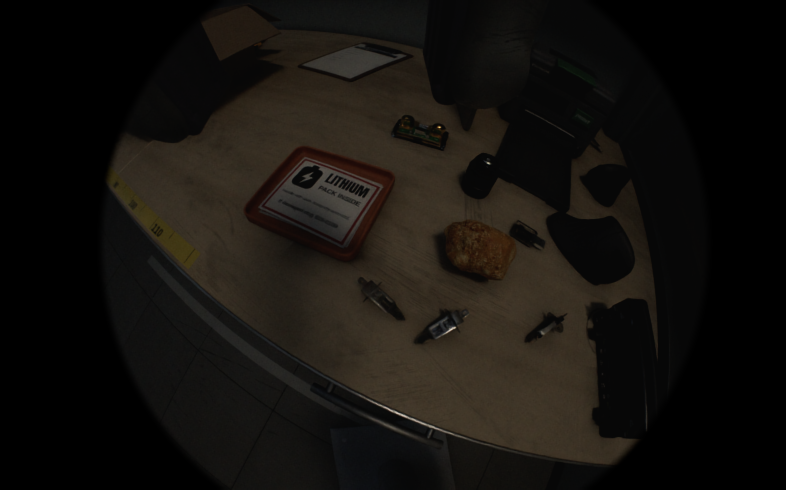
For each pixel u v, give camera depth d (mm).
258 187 270
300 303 211
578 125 344
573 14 355
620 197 367
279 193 259
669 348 223
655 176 464
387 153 323
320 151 291
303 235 241
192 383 779
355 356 195
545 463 784
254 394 827
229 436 707
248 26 302
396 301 224
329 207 258
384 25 569
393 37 593
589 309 242
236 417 758
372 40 591
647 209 377
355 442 788
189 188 257
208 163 282
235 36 286
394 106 389
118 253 979
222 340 911
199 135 312
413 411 177
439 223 274
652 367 150
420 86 444
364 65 467
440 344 209
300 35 599
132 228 1081
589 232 252
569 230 271
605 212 334
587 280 262
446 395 187
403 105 394
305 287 219
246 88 395
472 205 295
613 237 229
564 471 699
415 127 343
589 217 320
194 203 247
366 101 389
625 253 219
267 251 231
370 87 419
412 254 251
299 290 217
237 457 668
